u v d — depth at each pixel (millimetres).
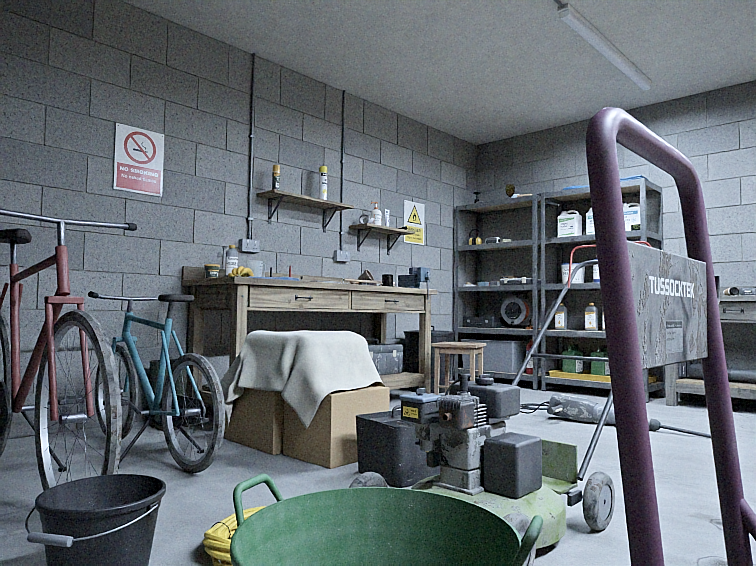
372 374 2788
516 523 1374
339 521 1095
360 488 1116
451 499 1066
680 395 4562
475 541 1010
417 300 4430
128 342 2804
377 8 3449
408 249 5290
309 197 4139
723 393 799
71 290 3145
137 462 2497
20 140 2990
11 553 1552
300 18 3578
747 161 4421
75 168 3178
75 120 3186
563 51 3979
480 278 6057
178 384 3389
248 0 3378
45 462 1888
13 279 2239
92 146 3249
